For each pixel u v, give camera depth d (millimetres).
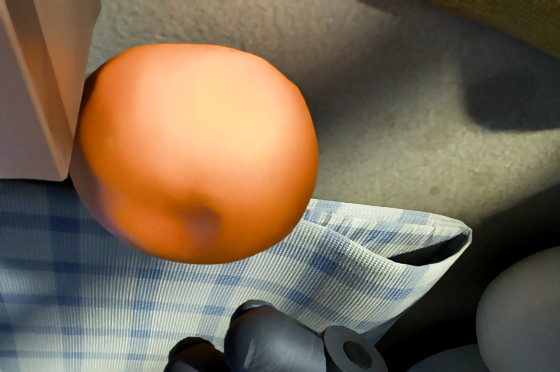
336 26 164
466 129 204
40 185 201
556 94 193
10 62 95
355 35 167
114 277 257
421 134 205
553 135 210
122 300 278
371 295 247
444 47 173
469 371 323
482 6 155
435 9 162
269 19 160
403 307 262
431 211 245
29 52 98
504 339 250
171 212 154
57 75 114
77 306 279
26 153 113
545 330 236
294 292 270
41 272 249
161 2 153
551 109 199
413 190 232
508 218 254
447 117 198
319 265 246
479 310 270
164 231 161
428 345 344
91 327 299
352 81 182
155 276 259
